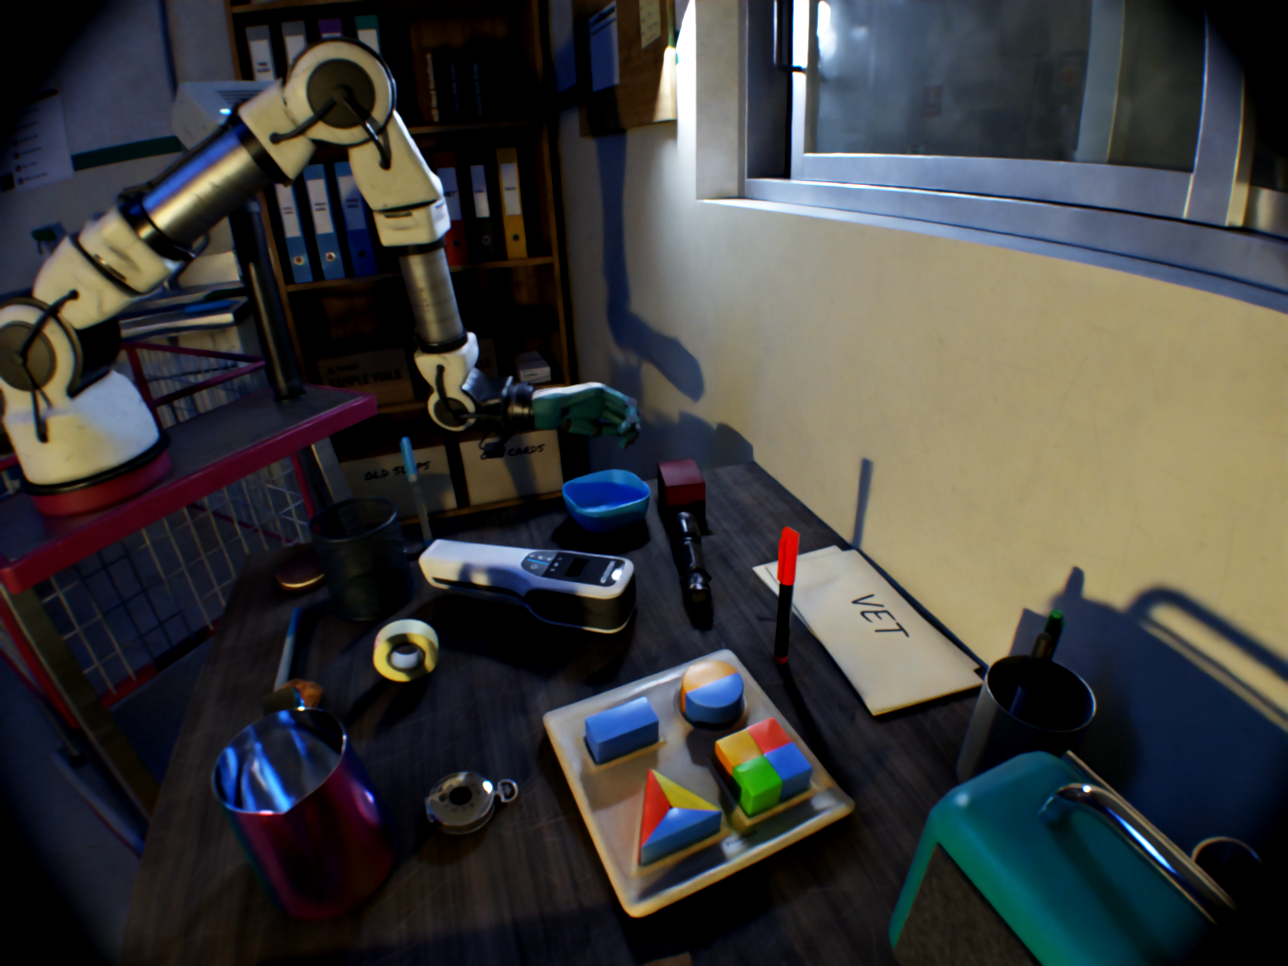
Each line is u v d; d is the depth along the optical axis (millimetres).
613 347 1641
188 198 583
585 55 1366
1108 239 445
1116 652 426
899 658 565
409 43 1780
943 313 538
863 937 360
